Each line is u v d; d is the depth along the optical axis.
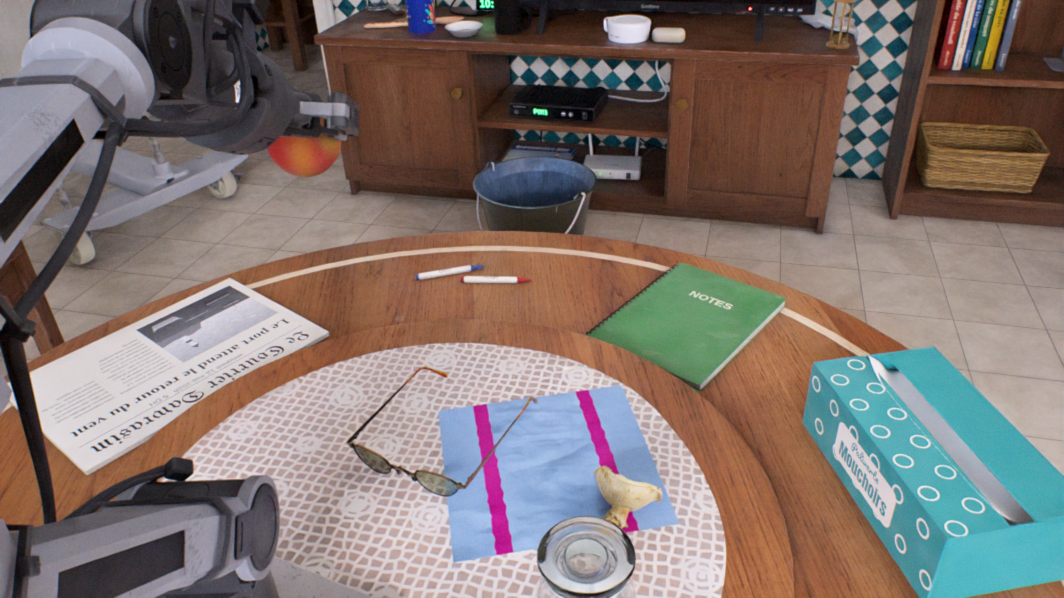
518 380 0.832
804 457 0.768
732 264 2.185
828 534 0.689
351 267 1.103
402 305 1.017
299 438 0.768
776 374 0.876
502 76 2.591
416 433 0.769
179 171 2.342
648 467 0.720
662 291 1.004
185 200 2.646
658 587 0.613
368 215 2.509
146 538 0.384
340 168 2.831
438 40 2.261
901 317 1.947
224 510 0.443
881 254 2.206
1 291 1.421
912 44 2.321
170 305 1.035
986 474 0.668
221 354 0.930
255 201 2.622
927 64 2.135
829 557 0.669
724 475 0.710
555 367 0.849
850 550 0.674
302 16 3.847
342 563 0.642
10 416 0.857
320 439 0.766
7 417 0.856
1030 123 2.398
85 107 0.353
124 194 2.336
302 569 0.620
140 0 0.403
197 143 0.541
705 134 2.232
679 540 0.651
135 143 3.101
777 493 0.730
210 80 0.483
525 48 2.208
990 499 0.635
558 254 1.115
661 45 2.146
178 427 0.788
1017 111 2.390
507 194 2.258
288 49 4.180
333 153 0.700
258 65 0.536
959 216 2.358
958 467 0.648
